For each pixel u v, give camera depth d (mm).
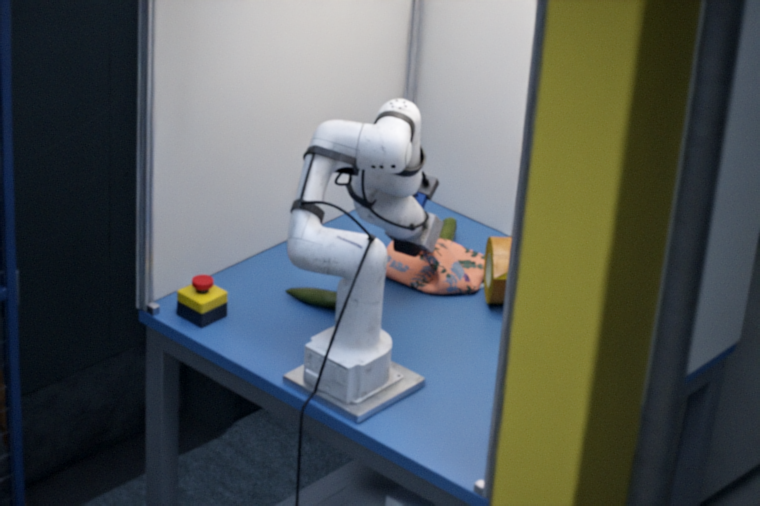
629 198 1023
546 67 1017
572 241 1044
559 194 1040
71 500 4560
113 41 4254
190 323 3608
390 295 3748
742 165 3408
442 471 3238
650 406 1069
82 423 4654
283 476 4716
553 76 1016
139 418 4805
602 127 1004
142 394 4779
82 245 4427
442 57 3955
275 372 3478
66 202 4336
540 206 1052
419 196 3676
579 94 1007
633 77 981
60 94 4197
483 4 3834
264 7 3599
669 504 3863
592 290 1045
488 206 4006
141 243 3571
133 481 4655
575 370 1073
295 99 3771
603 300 1045
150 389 3721
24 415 4493
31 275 4341
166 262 3657
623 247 1038
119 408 4735
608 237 1026
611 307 1053
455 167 4033
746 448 4013
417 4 3925
